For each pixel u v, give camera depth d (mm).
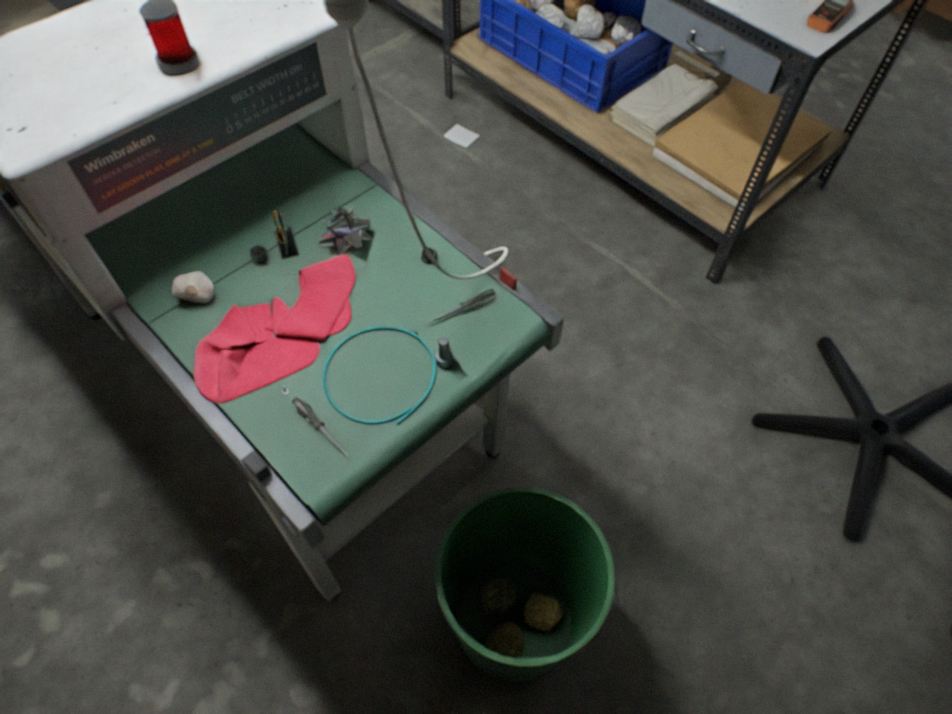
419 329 1305
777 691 1713
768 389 2179
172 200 1462
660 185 2336
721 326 2304
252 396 1218
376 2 3245
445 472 1995
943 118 2922
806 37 1730
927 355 2268
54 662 1698
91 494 1928
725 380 2192
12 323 2223
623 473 2011
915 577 1875
